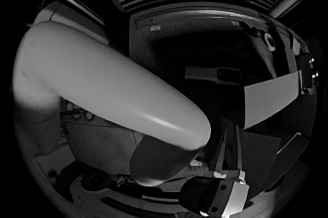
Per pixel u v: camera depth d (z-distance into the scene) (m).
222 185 0.051
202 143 0.087
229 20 0.316
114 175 1.437
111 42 0.750
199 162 0.359
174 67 0.364
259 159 0.121
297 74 0.117
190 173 0.380
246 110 0.168
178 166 0.092
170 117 0.058
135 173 0.101
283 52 0.245
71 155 1.629
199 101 0.359
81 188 0.605
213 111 0.354
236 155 0.085
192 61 0.354
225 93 0.345
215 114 0.354
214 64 0.344
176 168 0.093
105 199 0.640
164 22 0.357
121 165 1.365
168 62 0.365
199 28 0.340
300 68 0.163
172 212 0.618
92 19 0.781
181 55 0.358
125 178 1.322
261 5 0.516
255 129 0.325
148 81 0.057
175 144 0.076
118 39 1.231
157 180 0.095
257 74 0.317
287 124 0.218
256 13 0.273
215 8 0.308
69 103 0.943
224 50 0.334
